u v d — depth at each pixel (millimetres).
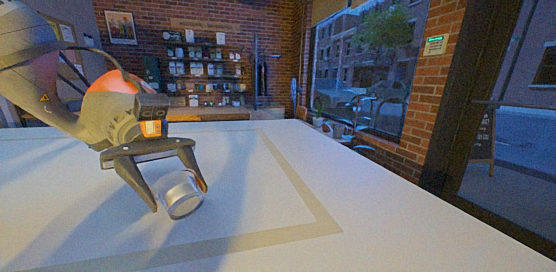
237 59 3800
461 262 253
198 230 299
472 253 267
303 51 3622
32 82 291
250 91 4250
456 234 300
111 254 256
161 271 234
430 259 257
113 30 3341
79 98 2454
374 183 447
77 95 2745
